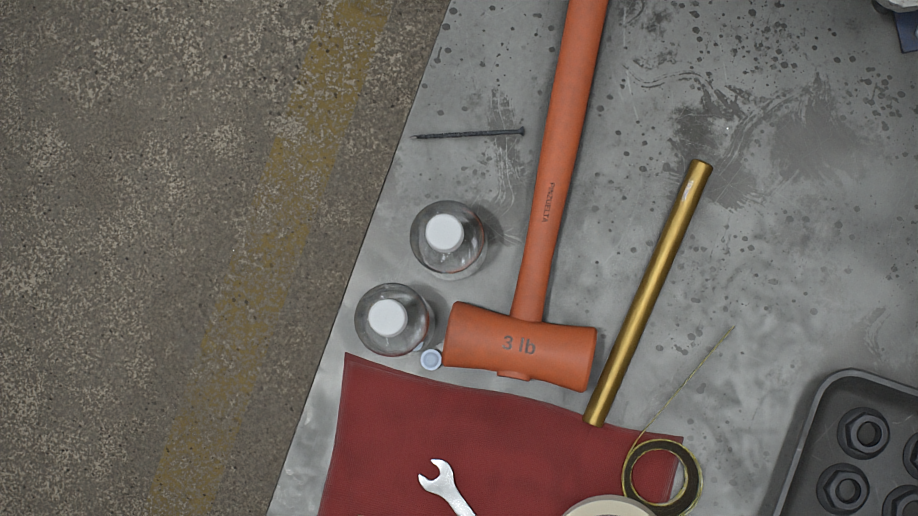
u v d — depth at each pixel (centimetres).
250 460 237.8
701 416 150.6
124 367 239.4
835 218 151.4
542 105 153.1
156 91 242.1
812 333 150.7
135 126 241.8
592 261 151.9
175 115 241.7
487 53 153.6
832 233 151.3
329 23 241.8
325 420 151.8
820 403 146.6
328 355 152.2
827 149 151.9
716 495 150.0
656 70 152.9
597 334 151.4
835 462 149.5
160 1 243.0
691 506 150.0
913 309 150.5
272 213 240.1
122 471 238.3
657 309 151.4
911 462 148.2
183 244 240.3
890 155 151.6
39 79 242.9
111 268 240.5
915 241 151.0
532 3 153.8
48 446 239.0
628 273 151.7
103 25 243.1
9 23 243.7
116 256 240.6
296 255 239.6
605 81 153.0
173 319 239.6
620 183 152.3
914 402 147.1
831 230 151.3
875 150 151.7
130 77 242.4
